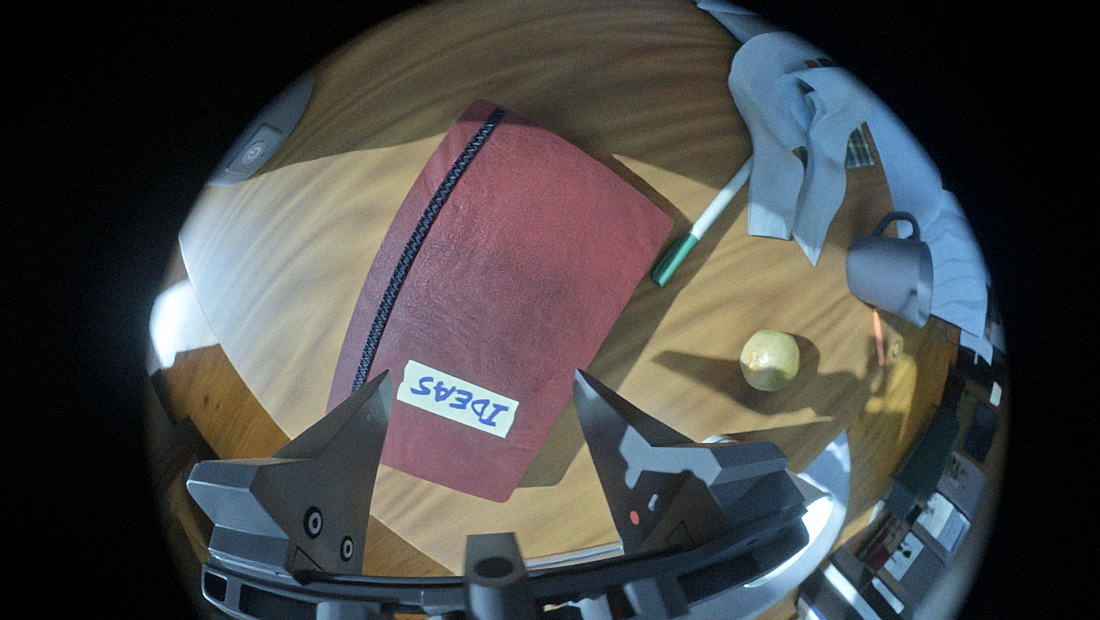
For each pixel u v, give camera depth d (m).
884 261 0.170
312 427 0.069
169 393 0.479
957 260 0.784
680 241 0.171
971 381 2.466
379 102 0.089
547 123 0.124
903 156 0.233
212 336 0.542
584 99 0.120
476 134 0.107
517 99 0.112
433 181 0.114
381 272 0.125
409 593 0.052
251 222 0.090
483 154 0.114
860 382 0.310
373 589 0.050
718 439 0.248
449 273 0.136
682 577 0.070
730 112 0.136
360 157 0.103
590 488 0.240
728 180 0.161
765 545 0.071
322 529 0.059
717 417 0.247
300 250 0.114
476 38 0.081
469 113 0.101
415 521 0.209
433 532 0.218
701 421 0.243
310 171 0.094
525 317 0.157
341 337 0.143
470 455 0.182
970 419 2.689
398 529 0.208
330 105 0.076
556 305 0.158
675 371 0.215
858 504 2.812
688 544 0.070
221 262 0.089
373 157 0.106
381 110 0.092
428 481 0.198
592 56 0.104
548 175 0.127
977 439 2.477
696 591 0.067
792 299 0.218
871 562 4.074
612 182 0.136
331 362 0.147
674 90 0.124
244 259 0.098
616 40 0.098
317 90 0.063
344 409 0.079
